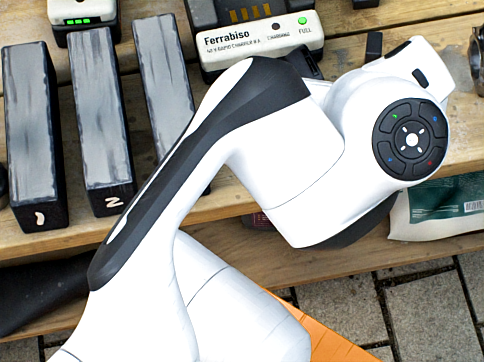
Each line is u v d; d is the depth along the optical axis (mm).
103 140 1308
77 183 1372
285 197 900
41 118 1324
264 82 877
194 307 1060
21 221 1304
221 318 1052
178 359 822
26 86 1348
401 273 1996
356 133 884
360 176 876
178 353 822
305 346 1065
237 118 873
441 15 1487
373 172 869
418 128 864
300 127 888
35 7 1506
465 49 1456
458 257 2009
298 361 1054
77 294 1663
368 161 867
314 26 1404
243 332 1044
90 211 1352
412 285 1986
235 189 1362
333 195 890
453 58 1449
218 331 1049
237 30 1404
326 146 899
